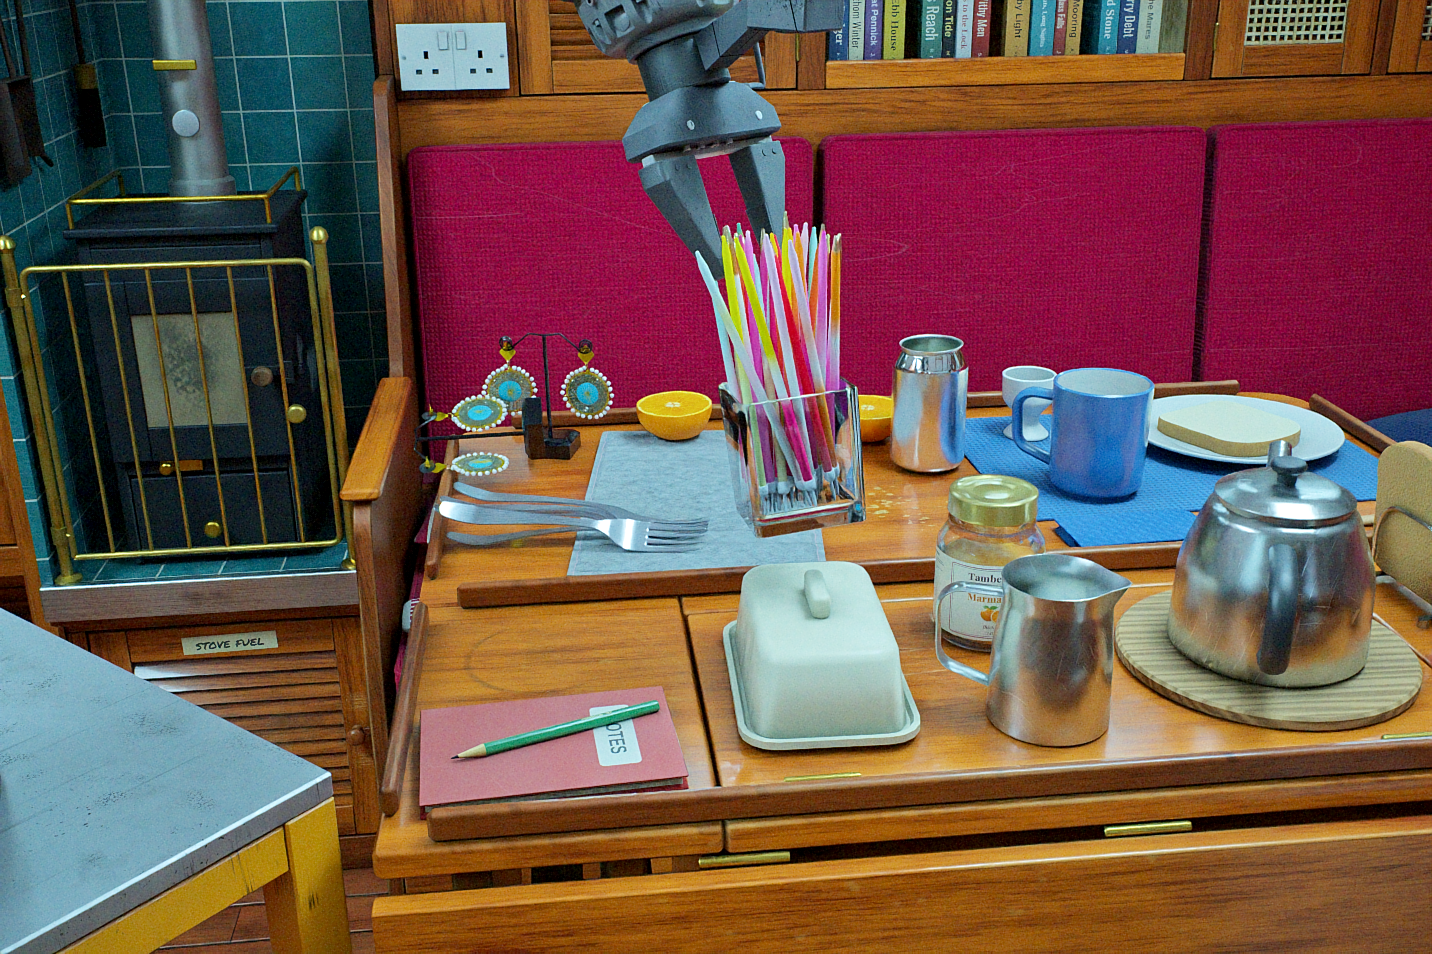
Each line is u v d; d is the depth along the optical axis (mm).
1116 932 828
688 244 894
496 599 1050
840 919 803
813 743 861
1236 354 2225
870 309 2141
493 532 1186
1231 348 2222
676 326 2105
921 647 992
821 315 870
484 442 1393
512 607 1055
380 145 1942
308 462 1889
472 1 2009
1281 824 866
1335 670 912
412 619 1001
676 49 889
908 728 873
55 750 845
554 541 1168
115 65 2066
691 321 2106
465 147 2025
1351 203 2177
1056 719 864
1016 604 859
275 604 1789
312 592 1789
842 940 808
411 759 867
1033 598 847
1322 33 2169
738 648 964
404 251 2043
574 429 1427
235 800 795
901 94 2121
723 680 952
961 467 1317
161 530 1837
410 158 2019
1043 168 2117
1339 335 2226
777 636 880
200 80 1792
